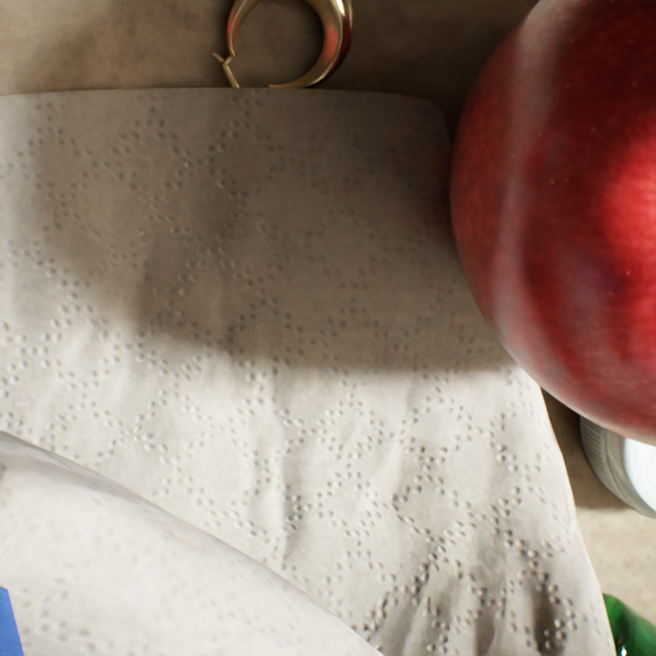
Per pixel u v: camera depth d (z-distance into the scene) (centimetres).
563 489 21.4
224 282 20.5
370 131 20.0
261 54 19.9
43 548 12.6
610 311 14.5
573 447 22.8
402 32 20.3
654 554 23.7
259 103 19.8
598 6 14.9
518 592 21.1
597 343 14.9
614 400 15.5
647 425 15.7
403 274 20.4
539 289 15.2
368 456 21.5
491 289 16.3
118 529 13.3
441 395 21.1
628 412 15.6
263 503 21.5
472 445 21.2
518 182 15.1
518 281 15.5
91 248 19.9
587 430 22.2
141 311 20.4
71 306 20.1
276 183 20.1
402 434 21.3
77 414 20.5
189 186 20.0
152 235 20.1
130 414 20.7
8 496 12.2
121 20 19.3
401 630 21.3
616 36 14.4
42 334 20.1
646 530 23.6
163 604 13.6
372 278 20.5
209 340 20.7
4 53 19.0
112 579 13.2
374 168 20.1
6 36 19.0
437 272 20.4
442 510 21.5
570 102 14.5
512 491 21.2
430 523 21.5
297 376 21.0
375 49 20.3
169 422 20.8
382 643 21.2
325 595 21.6
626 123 14.0
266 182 20.1
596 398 15.8
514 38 16.4
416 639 21.2
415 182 20.2
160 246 20.2
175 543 14.0
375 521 21.7
